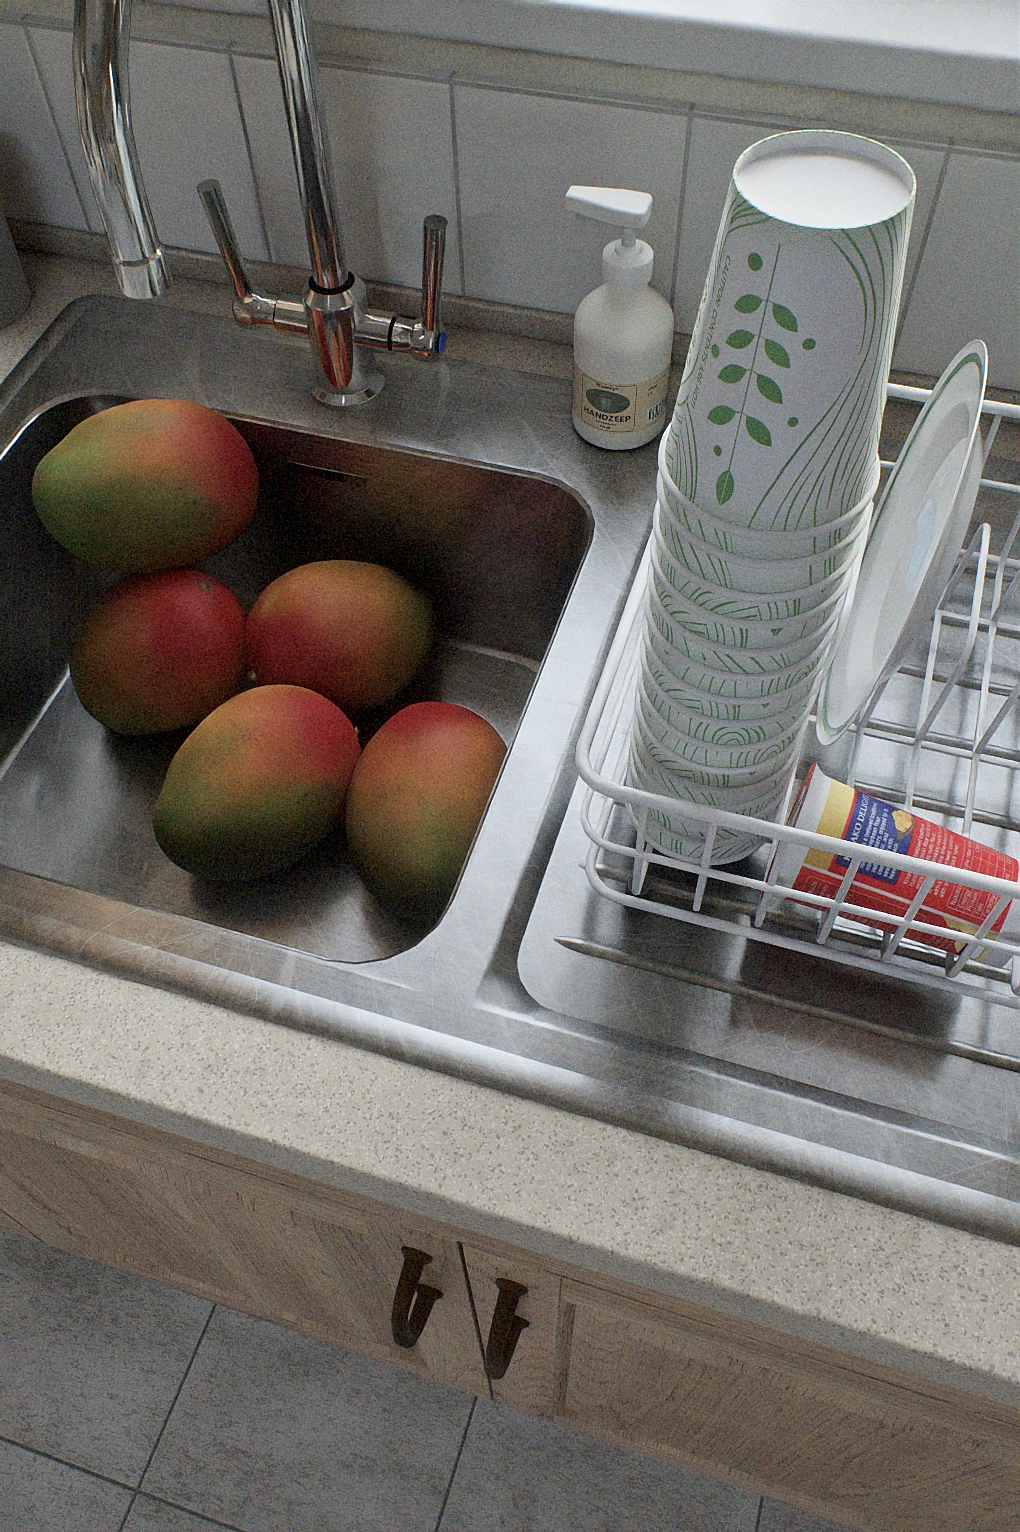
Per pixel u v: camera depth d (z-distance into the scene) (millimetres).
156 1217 975
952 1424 699
